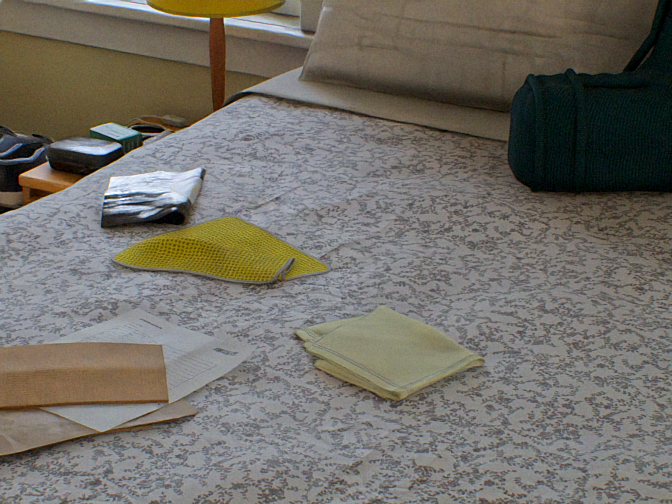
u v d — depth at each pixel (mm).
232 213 2632
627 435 2004
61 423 2003
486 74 3018
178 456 1954
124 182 2727
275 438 1991
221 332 2245
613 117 2657
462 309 2330
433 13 3053
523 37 2984
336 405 2073
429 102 3130
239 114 3070
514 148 2719
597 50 2941
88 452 1950
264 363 2168
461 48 3024
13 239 2522
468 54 3020
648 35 2767
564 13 2959
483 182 2764
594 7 2945
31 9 3967
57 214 2617
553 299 2328
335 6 3180
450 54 3034
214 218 2608
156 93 3890
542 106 2659
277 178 2785
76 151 3495
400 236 2568
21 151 3701
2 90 4116
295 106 3116
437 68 3052
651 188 2698
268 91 3162
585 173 2680
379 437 1994
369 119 3040
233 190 2716
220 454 1954
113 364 2128
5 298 2340
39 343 2201
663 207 2669
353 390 2105
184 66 3826
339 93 3175
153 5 3497
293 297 2350
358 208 2658
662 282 2406
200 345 2208
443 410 2052
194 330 2255
